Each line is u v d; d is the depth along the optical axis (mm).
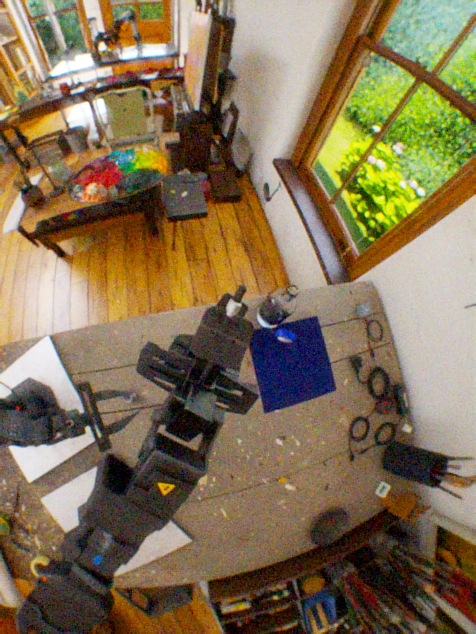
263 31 743
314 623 313
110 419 518
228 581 411
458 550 294
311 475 543
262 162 1485
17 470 414
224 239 1589
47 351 523
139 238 1504
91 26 884
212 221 1621
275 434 566
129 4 1057
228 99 1737
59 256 1347
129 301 1373
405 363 681
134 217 1256
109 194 942
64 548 324
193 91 1007
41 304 1273
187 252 1520
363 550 472
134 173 978
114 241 1473
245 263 1555
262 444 554
